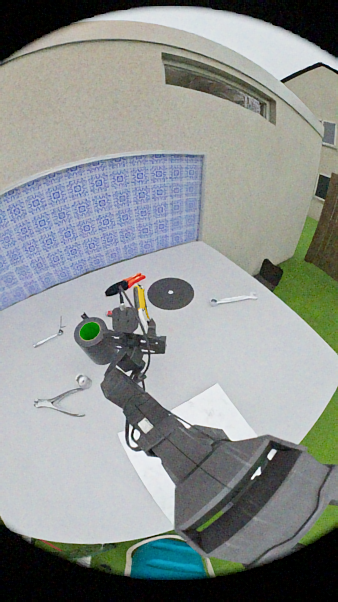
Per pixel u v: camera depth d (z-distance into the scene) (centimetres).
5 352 54.2
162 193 89.2
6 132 29.2
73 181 62.1
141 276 88.8
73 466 28.0
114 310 31.2
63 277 89.5
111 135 60.7
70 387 48.2
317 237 224.7
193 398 46.6
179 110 63.3
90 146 59.9
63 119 42.5
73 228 77.3
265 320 68.5
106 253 96.4
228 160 100.5
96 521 14.2
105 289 85.4
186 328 67.5
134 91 46.3
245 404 44.3
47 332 64.9
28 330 64.9
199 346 61.4
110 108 49.4
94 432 38.0
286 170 131.9
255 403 44.0
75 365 54.7
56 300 80.0
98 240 88.4
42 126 39.2
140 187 81.1
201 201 102.3
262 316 70.2
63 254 82.2
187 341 63.1
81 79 29.3
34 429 33.9
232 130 83.6
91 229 82.5
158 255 107.9
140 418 16.6
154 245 109.3
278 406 41.7
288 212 181.4
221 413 42.4
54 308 75.8
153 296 80.7
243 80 51.9
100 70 29.0
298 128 96.8
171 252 110.4
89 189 69.0
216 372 53.5
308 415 36.5
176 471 8.9
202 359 57.5
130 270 96.8
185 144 81.1
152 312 73.9
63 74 21.9
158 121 64.8
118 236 94.2
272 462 6.7
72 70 22.3
